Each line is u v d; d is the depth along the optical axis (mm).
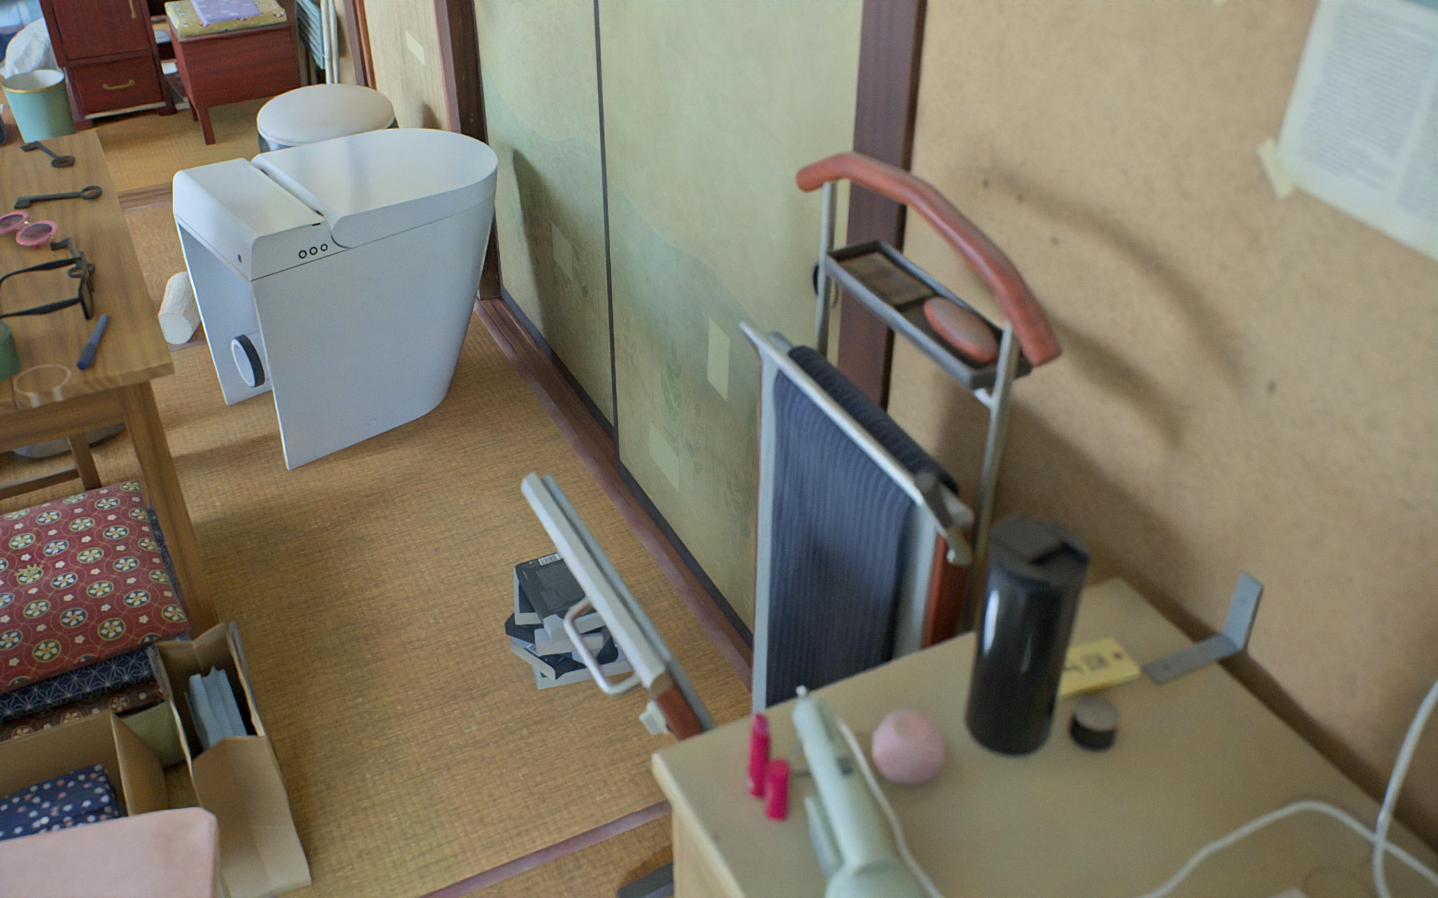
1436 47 876
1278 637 1153
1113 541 1325
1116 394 1261
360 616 2421
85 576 2243
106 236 2096
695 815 1051
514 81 2818
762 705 1775
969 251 1168
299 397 2694
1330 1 939
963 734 1117
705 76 1903
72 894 1359
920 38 1387
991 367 1210
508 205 3106
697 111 1958
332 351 2687
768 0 1682
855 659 1410
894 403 1643
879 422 1311
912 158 1466
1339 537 1062
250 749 1781
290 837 1893
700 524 2410
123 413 1842
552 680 2264
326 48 3991
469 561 2544
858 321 1646
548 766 2135
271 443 2863
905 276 1361
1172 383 1189
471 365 3114
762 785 1053
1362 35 923
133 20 4161
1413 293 943
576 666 2276
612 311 2535
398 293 2720
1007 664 1037
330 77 4040
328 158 2796
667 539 2598
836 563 1406
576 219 2691
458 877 1965
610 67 2219
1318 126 975
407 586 2487
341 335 2681
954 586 1283
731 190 1925
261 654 2344
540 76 2658
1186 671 1172
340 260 2597
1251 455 1125
